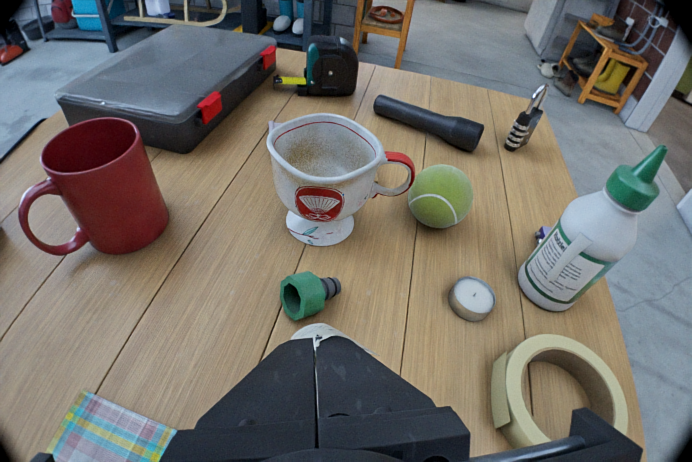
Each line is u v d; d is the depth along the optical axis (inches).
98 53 93.10
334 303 11.82
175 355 10.10
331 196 10.87
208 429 3.18
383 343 11.04
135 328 10.51
